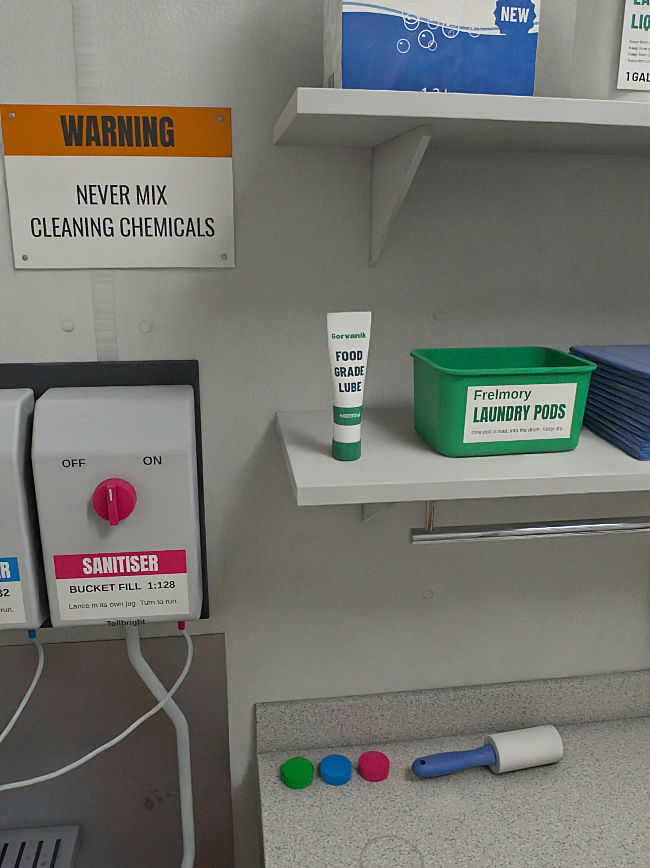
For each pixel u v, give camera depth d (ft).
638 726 3.653
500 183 2.875
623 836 2.984
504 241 2.946
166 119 2.630
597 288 3.059
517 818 3.083
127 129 2.622
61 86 2.562
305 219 2.815
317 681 3.447
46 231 2.687
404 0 2.066
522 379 2.391
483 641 3.508
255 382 2.979
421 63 2.125
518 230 2.940
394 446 2.573
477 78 2.164
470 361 2.747
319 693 3.469
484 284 2.988
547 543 3.394
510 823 3.057
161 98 2.619
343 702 3.436
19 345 2.808
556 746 3.334
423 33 2.101
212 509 3.117
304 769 3.283
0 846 3.347
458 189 2.860
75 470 2.594
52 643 3.191
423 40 2.107
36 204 2.655
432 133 2.282
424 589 3.377
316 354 2.979
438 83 2.150
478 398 2.380
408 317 2.985
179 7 2.539
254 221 2.792
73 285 2.770
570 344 3.117
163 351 2.891
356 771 3.352
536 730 3.383
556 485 2.301
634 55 2.165
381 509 2.795
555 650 3.584
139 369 2.855
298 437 2.667
